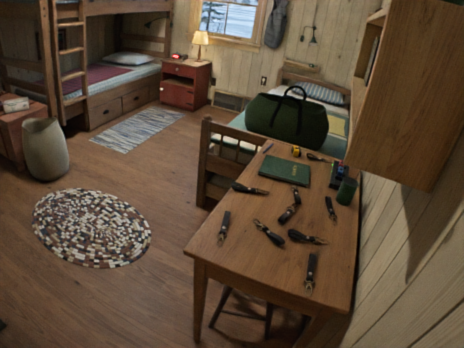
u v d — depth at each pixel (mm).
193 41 3423
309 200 1168
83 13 2158
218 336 1320
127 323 1285
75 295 1343
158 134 3073
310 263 851
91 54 3660
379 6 2646
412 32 406
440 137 466
